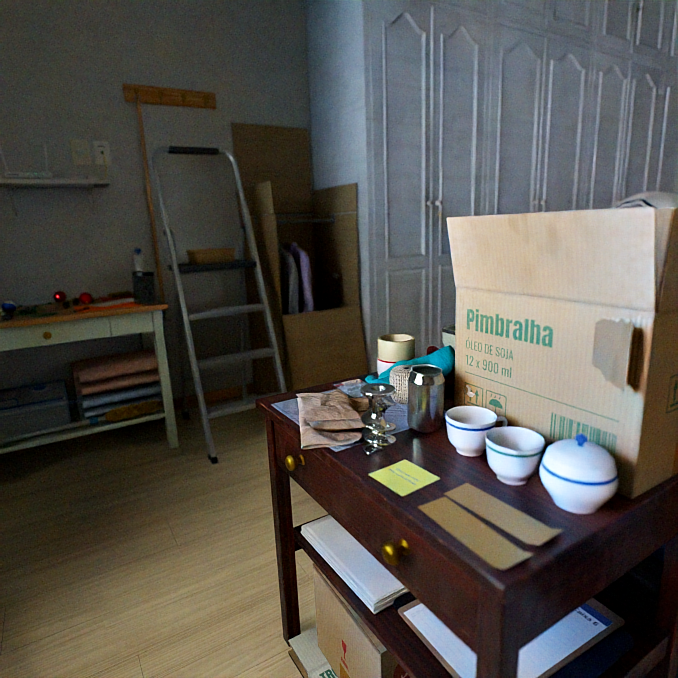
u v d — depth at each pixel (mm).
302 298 2664
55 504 1875
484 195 3023
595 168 3575
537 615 572
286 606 1161
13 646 1221
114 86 2377
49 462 2231
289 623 1175
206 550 1569
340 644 1015
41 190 2298
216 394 2945
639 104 3724
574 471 583
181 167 2612
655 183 4053
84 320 2026
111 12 2312
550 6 3025
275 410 994
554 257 660
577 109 3344
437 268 2926
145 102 2448
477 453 763
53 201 2332
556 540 556
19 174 2088
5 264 2277
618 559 660
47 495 1943
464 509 624
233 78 2668
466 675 732
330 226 2886
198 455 2245
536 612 569
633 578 1008
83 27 2265
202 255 2296
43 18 2179
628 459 625
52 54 2222
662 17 3662
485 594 535
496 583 496
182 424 2618
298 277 2549
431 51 2610
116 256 2524
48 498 1920
